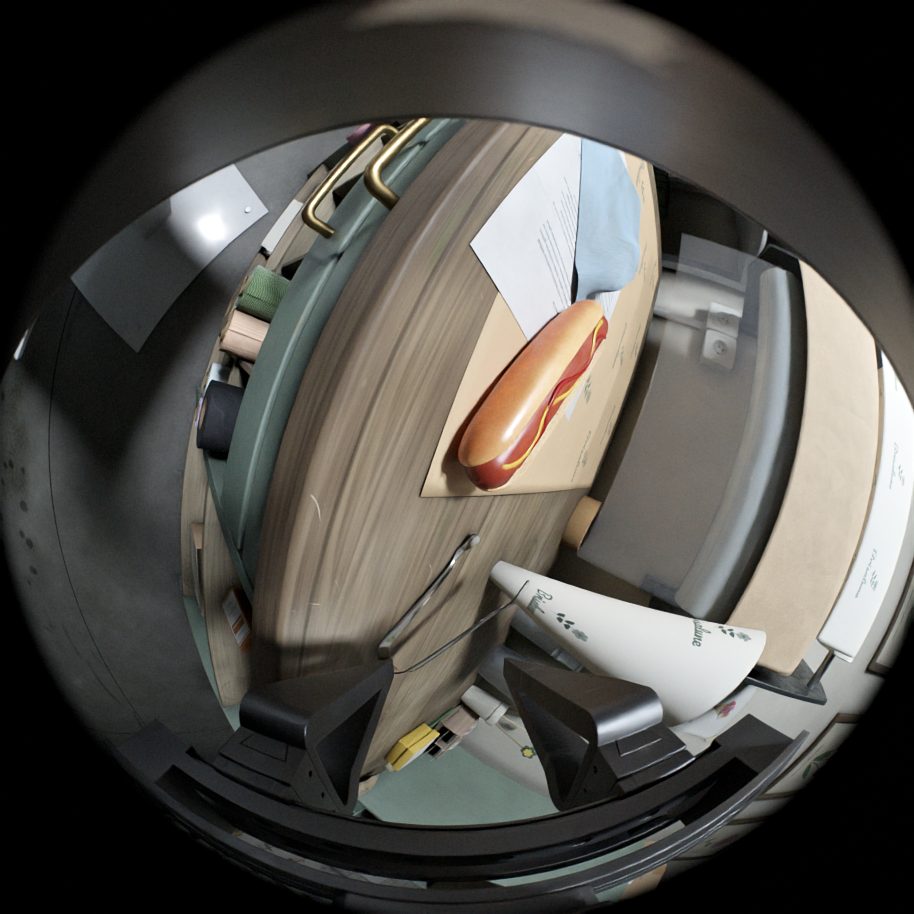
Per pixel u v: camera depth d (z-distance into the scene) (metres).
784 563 0.191
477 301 0.119
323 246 0.196
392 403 0.106
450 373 0.125
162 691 0.503
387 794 0.373
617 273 0.181
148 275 0.332
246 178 0.407
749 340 0.460
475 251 0.104
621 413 0.576
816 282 0.160
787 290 0.213
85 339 0.227
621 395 0.498
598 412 0.379
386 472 0.117
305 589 0.102
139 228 0.197
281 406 0.168
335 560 0.111
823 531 0.161
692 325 0.538
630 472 0.600
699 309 0.536
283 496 0.100
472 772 0.528
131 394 0.421
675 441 0.553
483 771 0.539
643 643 0.172
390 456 0.116
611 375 0.373
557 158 0.111
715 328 0.483
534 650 0.636
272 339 0.209
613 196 0.182
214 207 0.386
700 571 0.286
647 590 0.517
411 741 0.346
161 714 0.442
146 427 0.489
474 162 0.081
